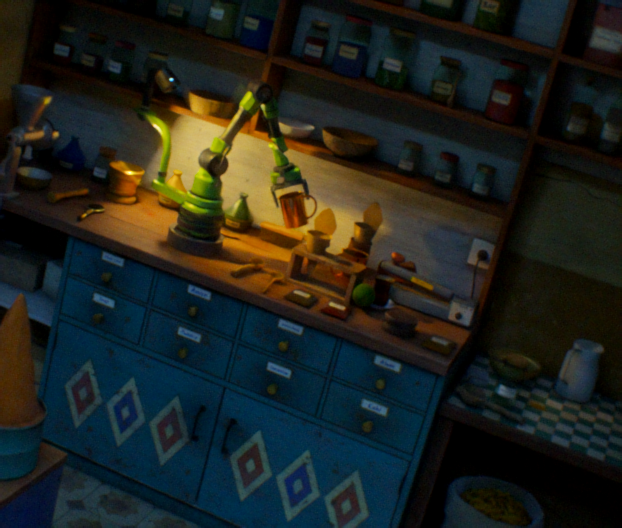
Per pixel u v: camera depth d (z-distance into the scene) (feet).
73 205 11.751
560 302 11.378
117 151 13.031
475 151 11.428
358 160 11.572
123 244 10.983
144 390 11.307
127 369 11.343
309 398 10.607
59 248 13.548
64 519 11.010
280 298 10.538
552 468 11.695
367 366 10.326
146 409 11.336
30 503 7.620
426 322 10.849
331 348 10.434
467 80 11.338
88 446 11.691
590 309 11.271
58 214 11.354
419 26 11.434
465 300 10.960
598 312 11.245
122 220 11.666
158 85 11.724
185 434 11.203
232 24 11.869
